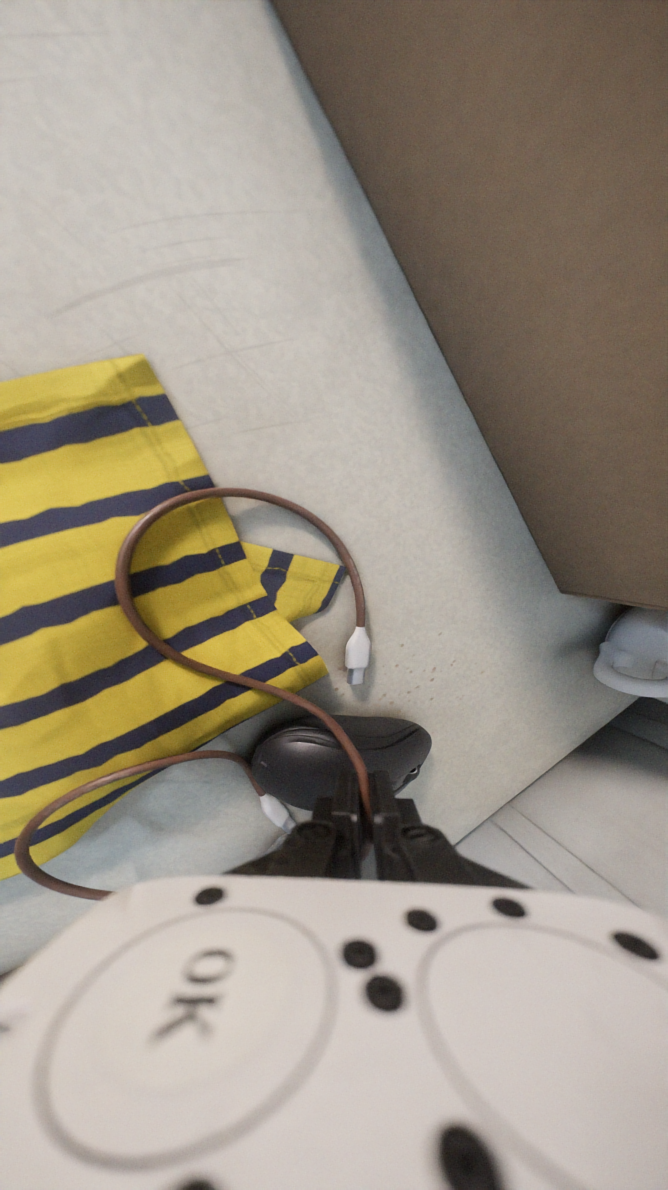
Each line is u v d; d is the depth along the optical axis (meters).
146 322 0.102
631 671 0.223
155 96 0.087
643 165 0.072
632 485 0.128
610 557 0.163
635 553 0.152
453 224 0.100
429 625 0.186
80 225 0.091
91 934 0.053
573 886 0.246
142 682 0.121
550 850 0.267
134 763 0.128
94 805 0.134
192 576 0.125
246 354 0.113
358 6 0.079
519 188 0.086
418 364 0.133
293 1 0.085
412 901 0.058
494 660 0.216
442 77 0.079
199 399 0.114
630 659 0.219
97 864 0.170
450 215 0.098
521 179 0.084
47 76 0.080
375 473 0.144
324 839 0.089
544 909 0.056
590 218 0.082
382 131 0.093
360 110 0.093
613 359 0.101
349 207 0.108
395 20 0.077
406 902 0.058
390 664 0.187
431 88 0.082
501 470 0.163
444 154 0.089
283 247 0.106
